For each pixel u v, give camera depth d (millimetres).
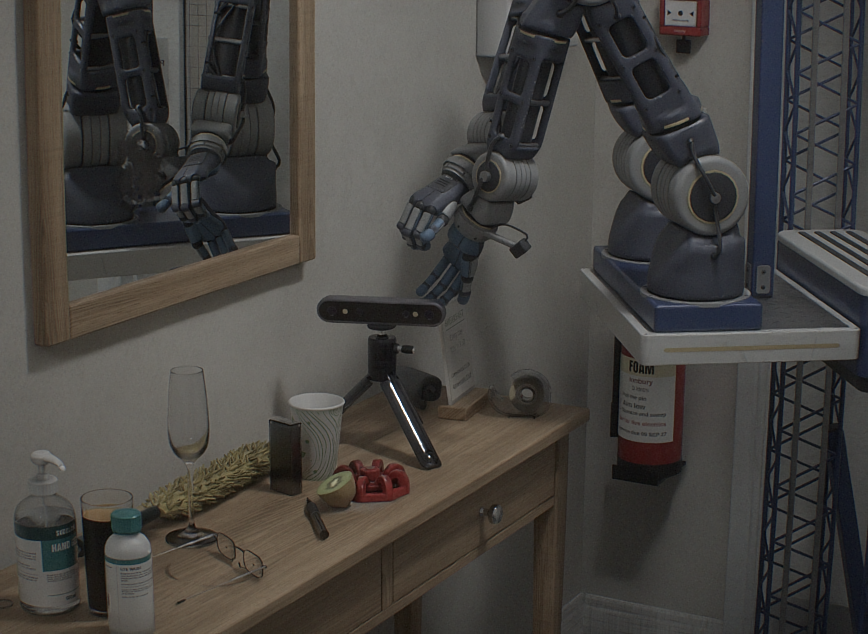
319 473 2513
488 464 2596
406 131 2975
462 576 3354
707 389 3646
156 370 2441
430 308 2596
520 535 3565
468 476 2543
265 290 2658
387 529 2331
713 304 2533
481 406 2863
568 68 3511
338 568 2224
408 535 2434
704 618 3742
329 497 2382
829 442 3102
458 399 2836
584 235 3671
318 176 2751
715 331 2546
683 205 2516
